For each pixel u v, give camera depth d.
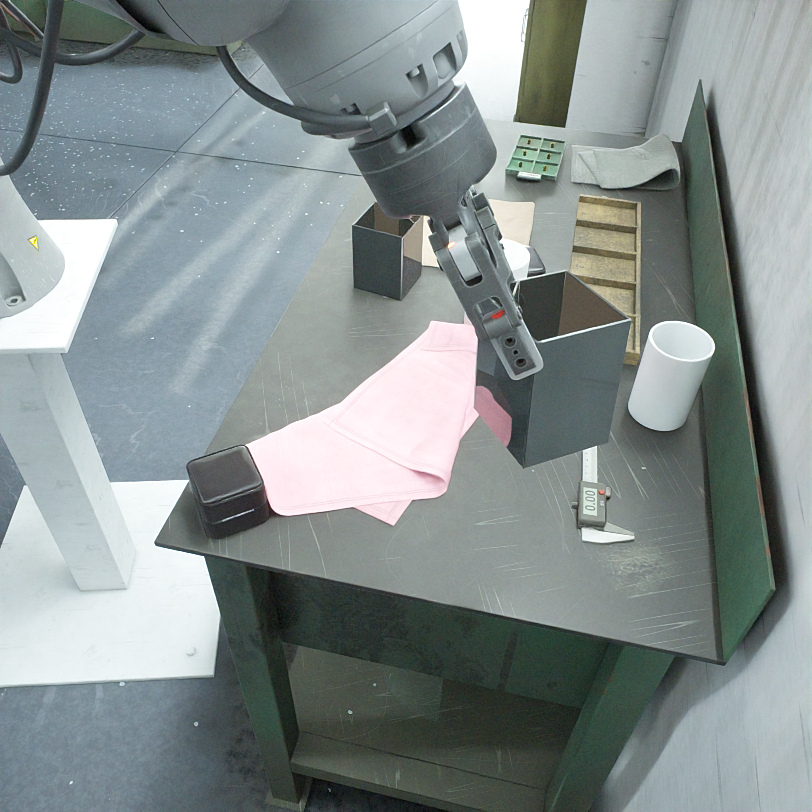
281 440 0.851
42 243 1.090
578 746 0.933
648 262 1.149
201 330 2.272
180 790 1.340
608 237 1.183
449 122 0.396
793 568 0.622
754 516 0.668
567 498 0.814
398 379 0.931
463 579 0.738
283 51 0.367
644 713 1.049
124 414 2.010
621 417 0.906
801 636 0.583
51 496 1.391
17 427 1.264
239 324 2.298
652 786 0.939
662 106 2.055
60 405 1.280
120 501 1.785
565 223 1.225
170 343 2.225
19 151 0.418
